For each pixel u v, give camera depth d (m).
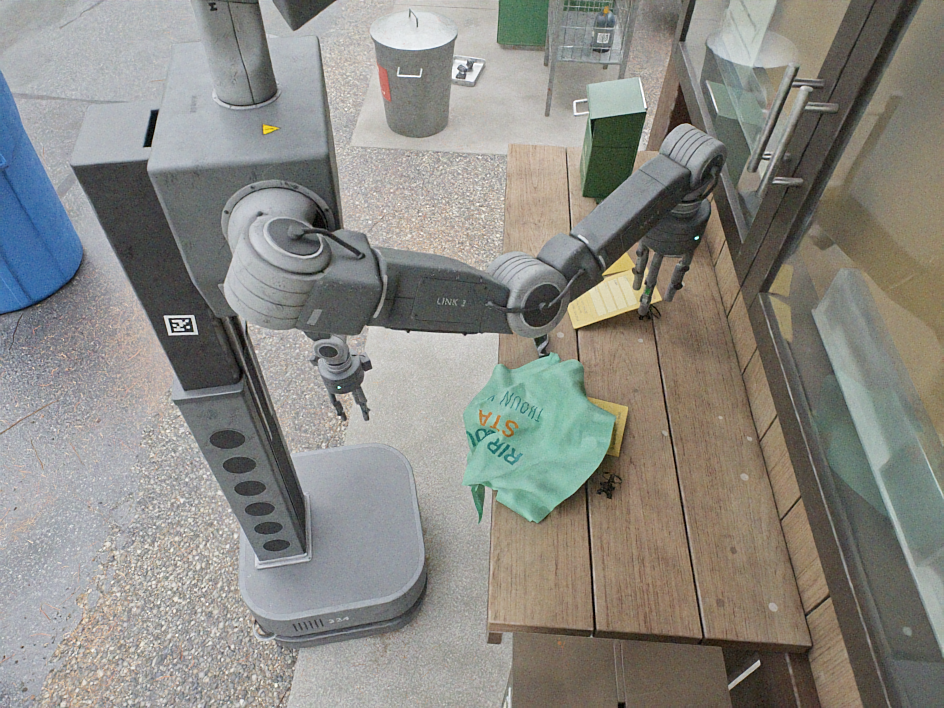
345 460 1.758
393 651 1.696
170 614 1.748
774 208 0.816
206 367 1.046
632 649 0.732
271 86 0.777
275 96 0.785
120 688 1.631
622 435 1.037
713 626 0.856
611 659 0.725
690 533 0.939
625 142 1.336
